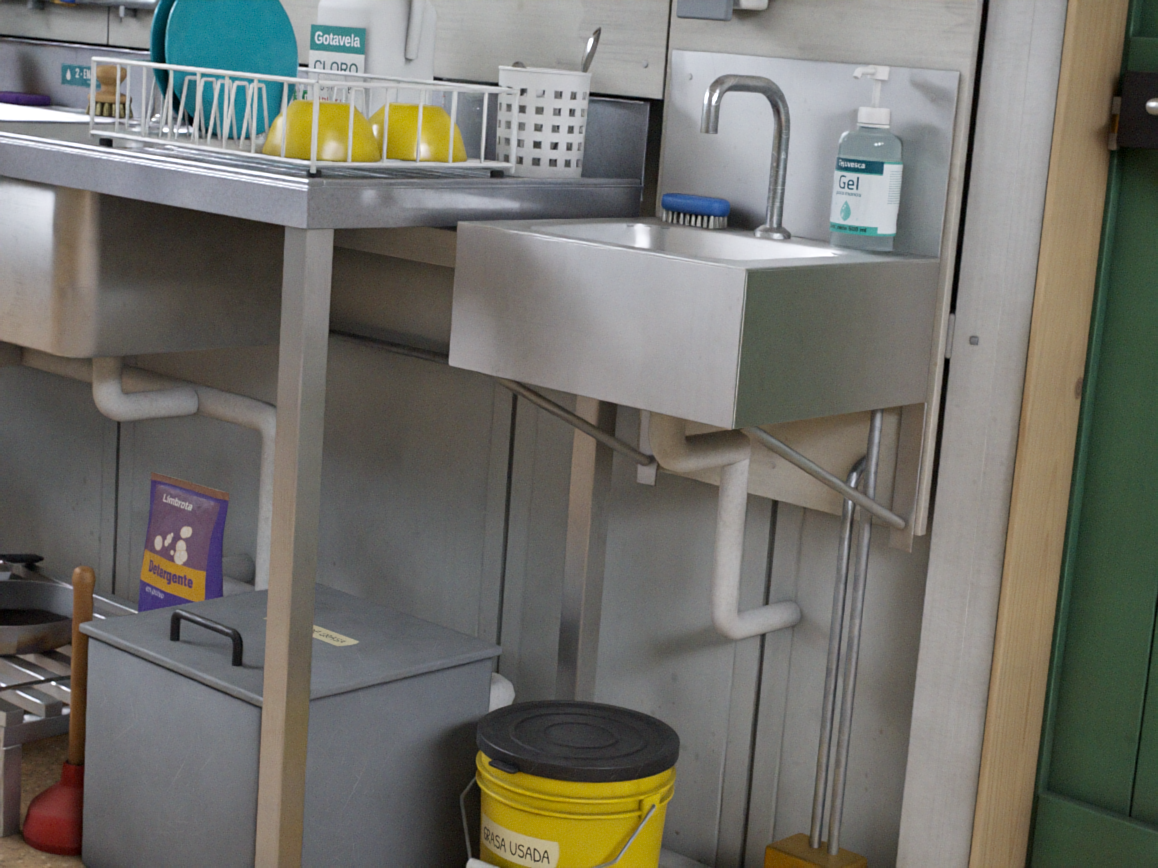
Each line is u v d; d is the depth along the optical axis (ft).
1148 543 7.537
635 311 6.997
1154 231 7.413
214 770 7.986
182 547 9.722
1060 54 7.156
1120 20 7.310
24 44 11.264
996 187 7.368
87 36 10.871
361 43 8.562
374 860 8.290
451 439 9.597
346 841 8.155
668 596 8.792
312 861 8.039
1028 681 7.686
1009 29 7.278
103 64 10.798
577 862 7.693
